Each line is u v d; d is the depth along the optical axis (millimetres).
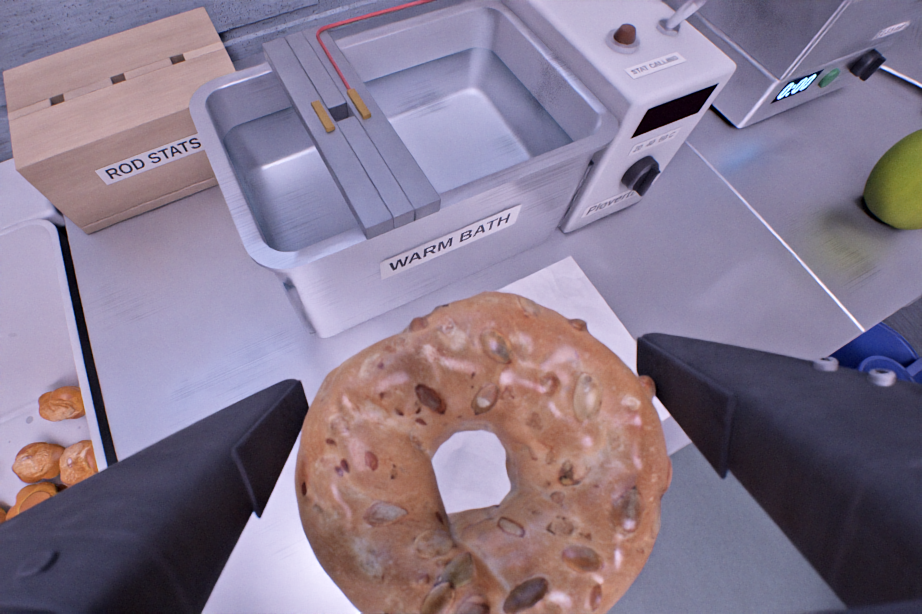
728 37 432
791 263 406
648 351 99
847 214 430
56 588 50
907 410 54
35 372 626
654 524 88
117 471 77
